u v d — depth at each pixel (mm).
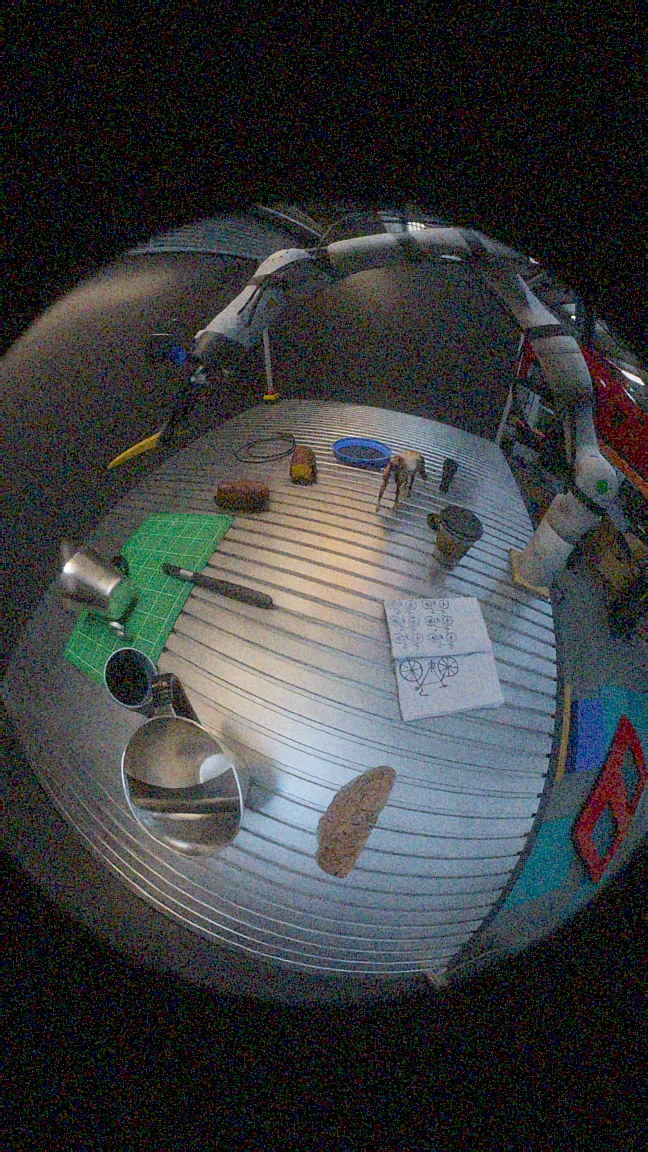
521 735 299
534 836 188
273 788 294
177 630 414
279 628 416
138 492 694
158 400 609
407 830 252
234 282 417
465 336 559
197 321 481
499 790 256
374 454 728
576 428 199
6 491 231
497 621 415
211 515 573
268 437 832
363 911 164
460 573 474
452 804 258
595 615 1305
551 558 370
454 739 322
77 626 410
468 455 799
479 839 215
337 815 254
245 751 323
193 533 542
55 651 375
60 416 296
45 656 365
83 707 319
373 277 425
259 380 1041
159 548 522
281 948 108
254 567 484
